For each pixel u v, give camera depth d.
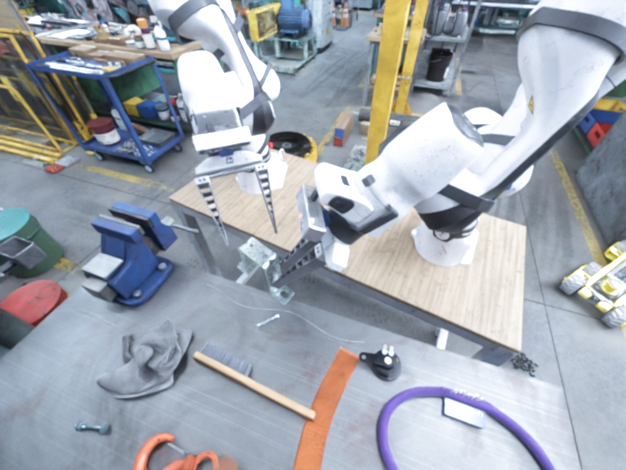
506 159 0.375
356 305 1.650
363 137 3.025
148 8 4.186
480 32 6.351
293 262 0.482
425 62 4.446
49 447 0.513
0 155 2.755
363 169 0.366
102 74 1.910
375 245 0.849
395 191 0.338
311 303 1.658
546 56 0.320
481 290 0.742
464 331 0.687
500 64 4.767
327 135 3.052
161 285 0.750
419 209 0.431
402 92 3.036
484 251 0.834
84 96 2.724
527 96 0.372
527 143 0.360
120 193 2.356
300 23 4.355
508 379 0.594
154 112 2.853
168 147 2.582
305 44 4.429
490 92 3.910
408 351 0.633
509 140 0.496
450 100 3.715
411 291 0.740
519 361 1.435
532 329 1.553
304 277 1.784
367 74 3.307
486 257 0.819
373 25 6.811
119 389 0.548
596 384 1.363
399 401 0.551
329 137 3.022
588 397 1.324
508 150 0.379
